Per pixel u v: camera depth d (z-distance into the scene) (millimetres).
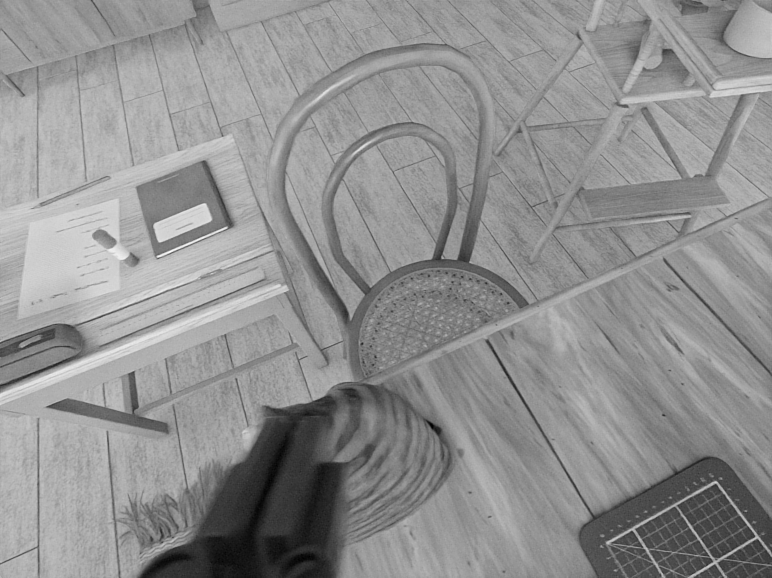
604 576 351
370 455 189
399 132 587
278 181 538
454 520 380
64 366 660
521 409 425
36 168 1738
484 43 1990
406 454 249
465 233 829
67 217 831
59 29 1785
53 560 1036
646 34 990
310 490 92
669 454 397
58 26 1775
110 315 715
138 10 1845
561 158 1599
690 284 484
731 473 383
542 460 401
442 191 1552
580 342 457
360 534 293
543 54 1922
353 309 1331
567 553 363
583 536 366
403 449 241
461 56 534
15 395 660
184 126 1817
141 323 701
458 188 1557
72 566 1027
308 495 90
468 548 369
